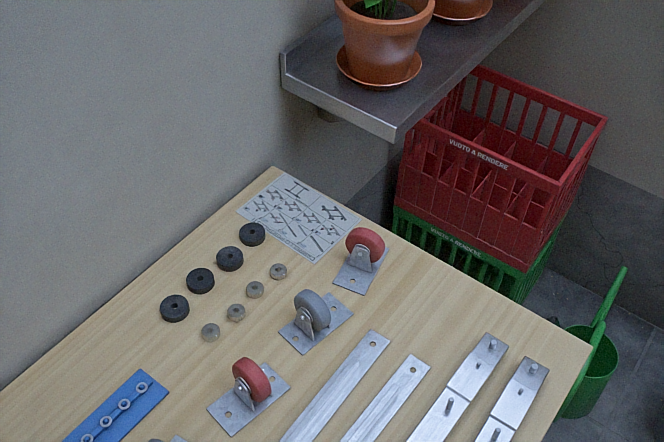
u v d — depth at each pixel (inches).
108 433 34.80
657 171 65.80
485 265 69.22
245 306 40.68
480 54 47.86
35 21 28.18
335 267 42.89
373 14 42.13
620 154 67.26
